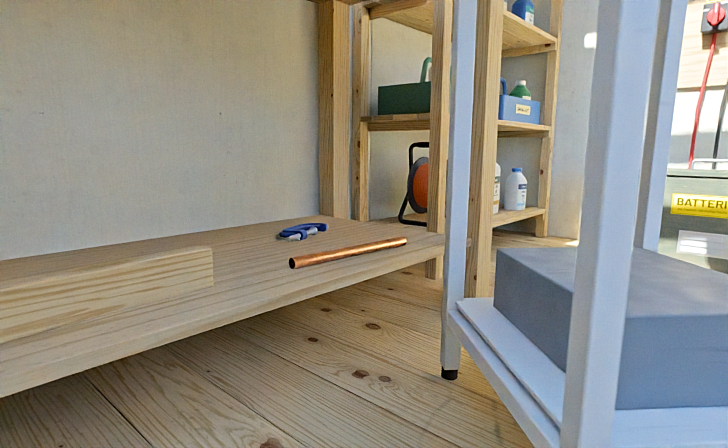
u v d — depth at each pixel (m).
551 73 1.947
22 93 0.848
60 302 0.534
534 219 2.146
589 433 0.364
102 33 0.936
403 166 1.785
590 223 0.347
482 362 0.591
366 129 1.529
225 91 1.165
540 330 0.566
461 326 0.686
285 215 1.364
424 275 1.429
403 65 1.710
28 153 0.866
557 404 0.449
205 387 0.750
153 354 0.867
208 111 1.136
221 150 1.177
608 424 0.365
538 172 2.106
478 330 0.643
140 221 1.041
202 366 0.822
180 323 0.554
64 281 0.535
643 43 0.315
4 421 0.655
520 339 0.603
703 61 1.637
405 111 1.455
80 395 0.722
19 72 0.841
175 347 0.899
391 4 1.411
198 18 1.087
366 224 1.286
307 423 0.656
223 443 0.609
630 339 0.426
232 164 1.206
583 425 0.362
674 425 0.418
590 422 0.363
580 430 0.364
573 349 0.372
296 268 0.808
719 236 1.435
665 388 0.439
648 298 0.473
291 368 0.819
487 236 1.122
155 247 0.969
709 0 1.607
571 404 0.376
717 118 1.644
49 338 0.507
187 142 1.104
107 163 0.973
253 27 1.204
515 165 2.177
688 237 1.487
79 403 0.700
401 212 1.608
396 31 1.656
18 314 0.502
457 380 0.782
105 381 0.766
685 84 1.680
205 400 0.711
